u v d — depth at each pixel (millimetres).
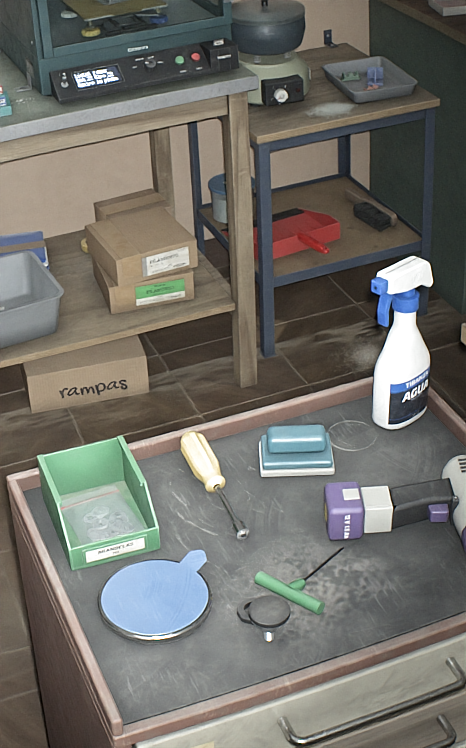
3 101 2524
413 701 1180
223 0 2549
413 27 3015
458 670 1204
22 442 2910
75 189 3286
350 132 2839
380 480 1413
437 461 1427
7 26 2740
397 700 1233
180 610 1262
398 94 2869
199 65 2564
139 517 1414
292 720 1200
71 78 2534
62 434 2917
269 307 3010
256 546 1348
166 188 3280
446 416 1476
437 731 1284
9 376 3165
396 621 1214
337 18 3238
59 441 2895
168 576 1310
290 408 1539
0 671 2277
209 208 3370
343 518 1313
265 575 1282
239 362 2946
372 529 1325
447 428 1483
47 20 2477
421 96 2868
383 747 1269
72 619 1259
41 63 2530
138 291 2882
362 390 1557
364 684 1203
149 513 1370
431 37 2940
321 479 1432
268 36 2814
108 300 2904
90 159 3256
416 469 1420
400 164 3271
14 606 2429
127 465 1439
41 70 2537
